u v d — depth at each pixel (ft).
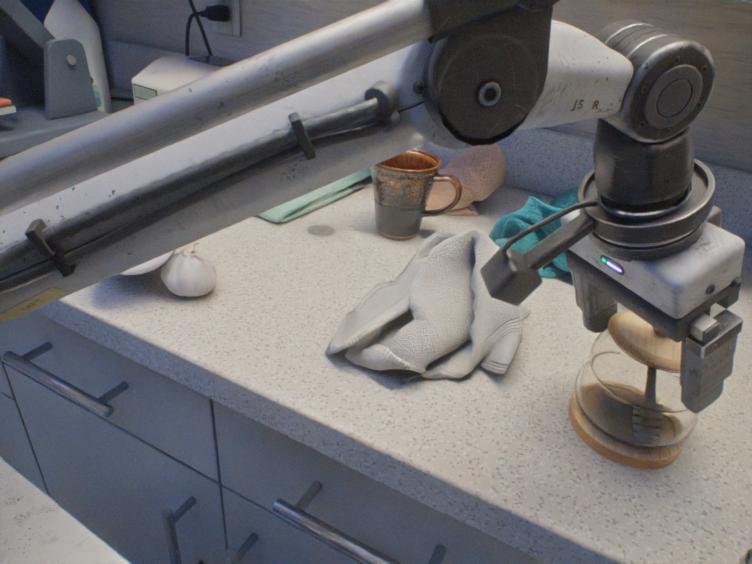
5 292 0.699
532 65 0.662
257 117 0.692
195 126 0.555
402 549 1.647
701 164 0.992
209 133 0.691
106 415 1.873
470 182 2.559
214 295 1.817
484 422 1.426
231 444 1.840
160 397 1.925
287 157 0.688
